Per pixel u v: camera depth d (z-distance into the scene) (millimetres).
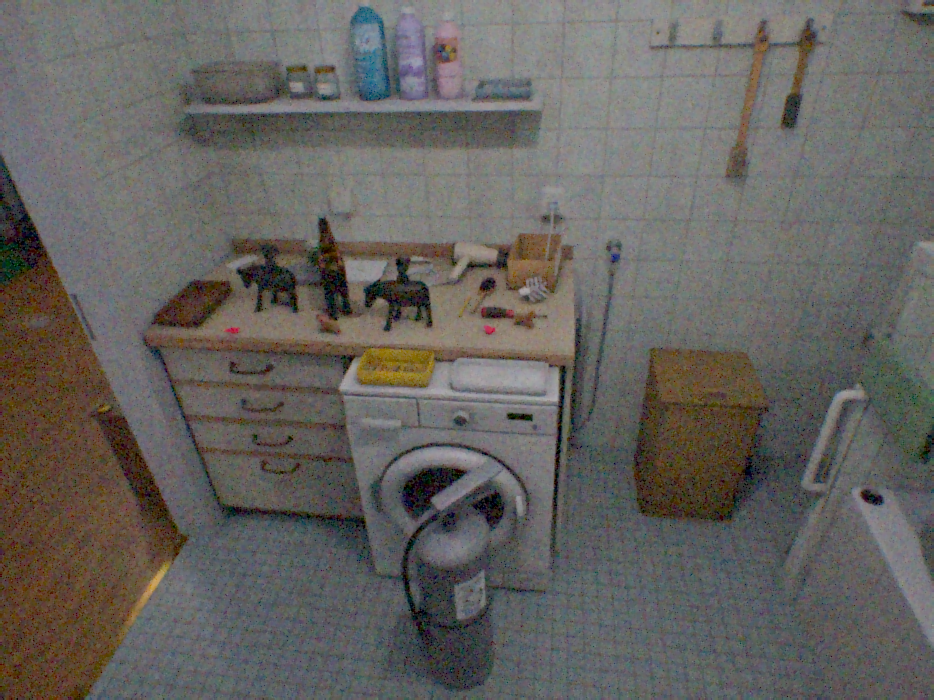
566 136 1907
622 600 1993
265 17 1833
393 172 2052
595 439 2599
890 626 1426
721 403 1932
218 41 1891
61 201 1537
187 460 2075
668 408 1979
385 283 1720
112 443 2307
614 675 1789
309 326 1811
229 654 1889
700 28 1677
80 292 1695
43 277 4281
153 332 1816
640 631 1901
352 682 1801
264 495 2200
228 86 1794
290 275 1832
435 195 2078
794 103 1717
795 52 1693
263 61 1883
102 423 2250
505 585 2028
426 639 1725
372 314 1857
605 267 2141
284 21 1832
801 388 2311
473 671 1729
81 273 1657
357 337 1748
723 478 2117
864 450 1579
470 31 1777
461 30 1779
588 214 2040
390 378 1606
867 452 1581
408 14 1671
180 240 1999
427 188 2067
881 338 1363
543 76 1818
